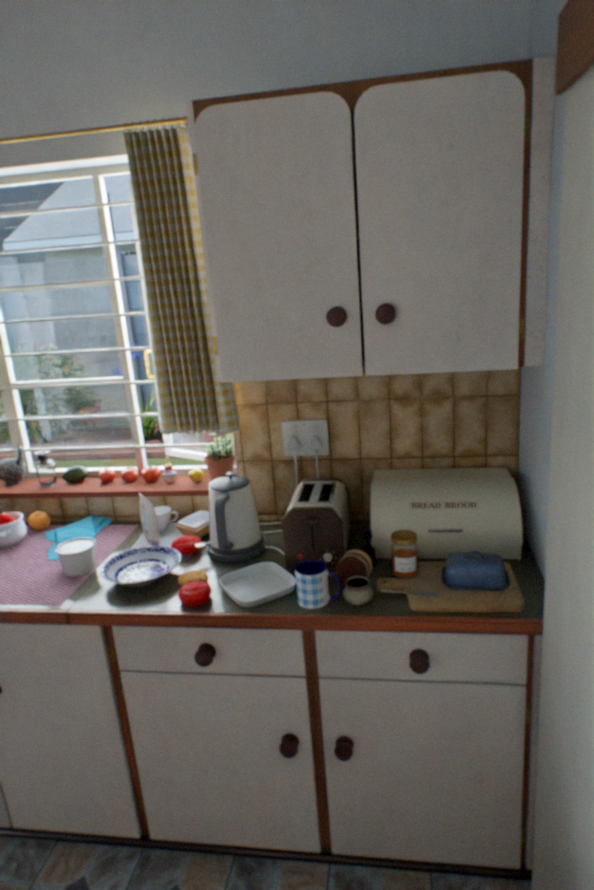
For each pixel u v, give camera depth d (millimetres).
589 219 1003
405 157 1460
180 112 1810
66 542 1897
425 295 1544
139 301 6926
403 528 1767
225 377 1684
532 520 1768
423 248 1513
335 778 1714
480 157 1436
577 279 1080
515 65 1388
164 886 1834
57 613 1653
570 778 1222
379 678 1598
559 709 1297
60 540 2046
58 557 1966
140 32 1764
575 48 1000
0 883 1881
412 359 1595
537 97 1400
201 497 2158
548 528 1352
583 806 1134
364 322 1586
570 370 1141
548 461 1551
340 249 1542
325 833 1801
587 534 1062
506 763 1616
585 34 946
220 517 1759
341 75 1720
